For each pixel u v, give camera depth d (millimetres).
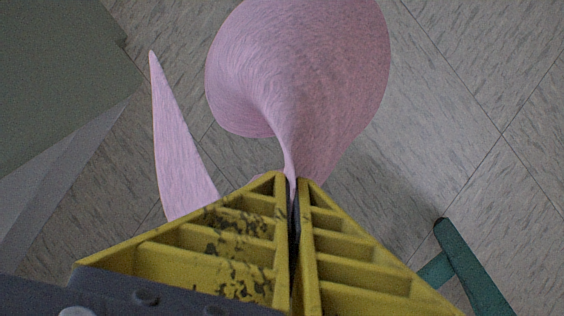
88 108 764
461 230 1180
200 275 157
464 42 1150
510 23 1147
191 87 1156
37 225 1058
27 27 763
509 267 1187
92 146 1046
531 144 1166
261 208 194
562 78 1156
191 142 227
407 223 1179
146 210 1176
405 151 1167
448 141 1166
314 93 268
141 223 1178
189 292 143
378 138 1165
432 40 1149
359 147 1166
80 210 1176
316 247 183
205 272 157
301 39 306
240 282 157
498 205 1176
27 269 1185
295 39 302
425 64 1153
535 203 1176
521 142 1166
